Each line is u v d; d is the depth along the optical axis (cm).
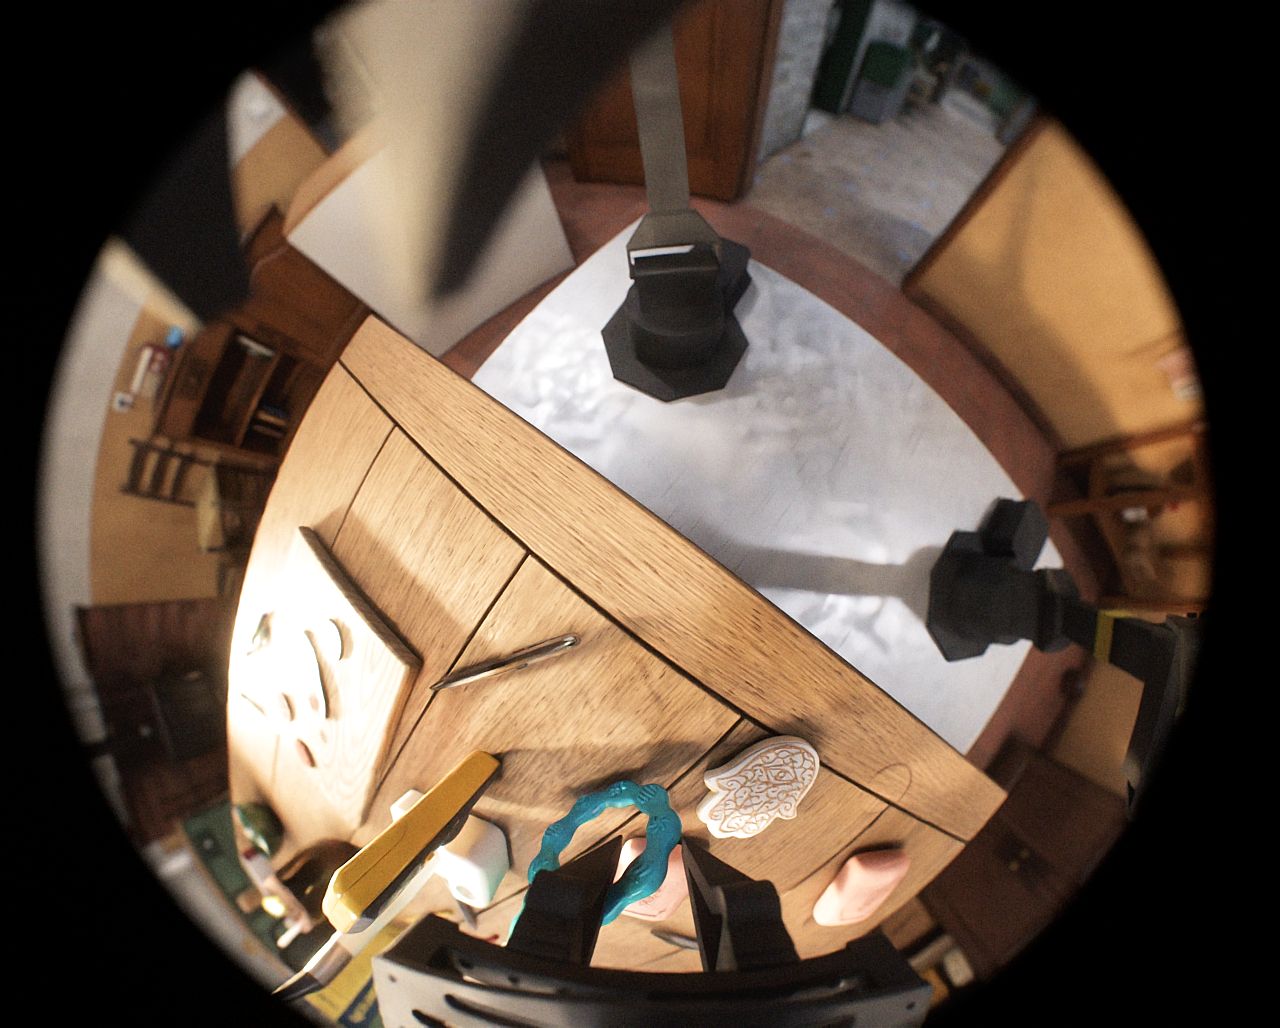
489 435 20.2
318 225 40.1
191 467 78.7
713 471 37.3
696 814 16.1
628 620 17.9
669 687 17.3
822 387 36.2
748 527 36.2
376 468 21.7
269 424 109.2
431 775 18.8
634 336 34.4
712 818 15.0
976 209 38.0
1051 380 55.2
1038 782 38.1
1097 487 47.3
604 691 17.7
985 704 27.6
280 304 71.6
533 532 19.2
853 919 10.3
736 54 35.2
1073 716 48.5
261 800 23.2
